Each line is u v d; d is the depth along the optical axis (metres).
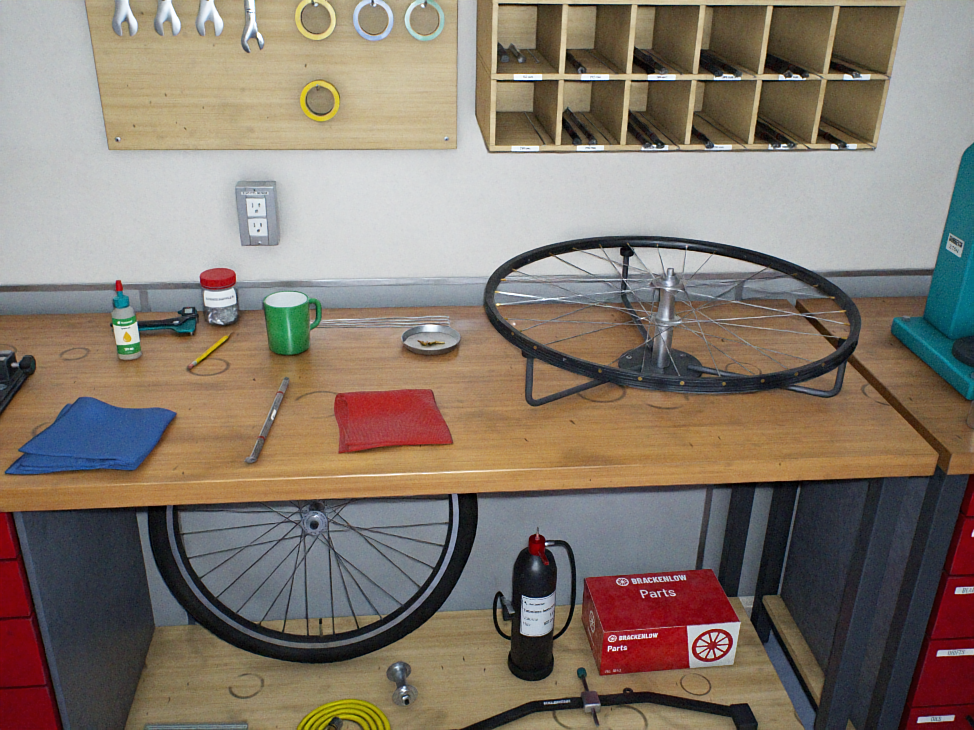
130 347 1.700
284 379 1.632
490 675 2.063
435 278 1.951
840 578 1.997
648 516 2.272
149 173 1.806
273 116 1.767
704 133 1.681
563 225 1.932
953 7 1.818
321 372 1.683
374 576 2.270
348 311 1.925
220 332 1.824
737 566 2.277
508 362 1.733
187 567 1.989
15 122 1.743
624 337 1.840
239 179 1.828
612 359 1.752
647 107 1.827
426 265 1.941
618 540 2.294
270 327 1.722
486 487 1.424
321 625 2.061
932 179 1.967
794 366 1.741
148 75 1.715
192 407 1.563
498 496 2.205
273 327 1.717
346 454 1.443
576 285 1.991
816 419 1.568
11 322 1.846
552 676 2.064
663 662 2.076
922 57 1.854
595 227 1.941
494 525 2.239
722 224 1.965
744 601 2.405
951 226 1.758
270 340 1.738
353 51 1.730
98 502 1.370
